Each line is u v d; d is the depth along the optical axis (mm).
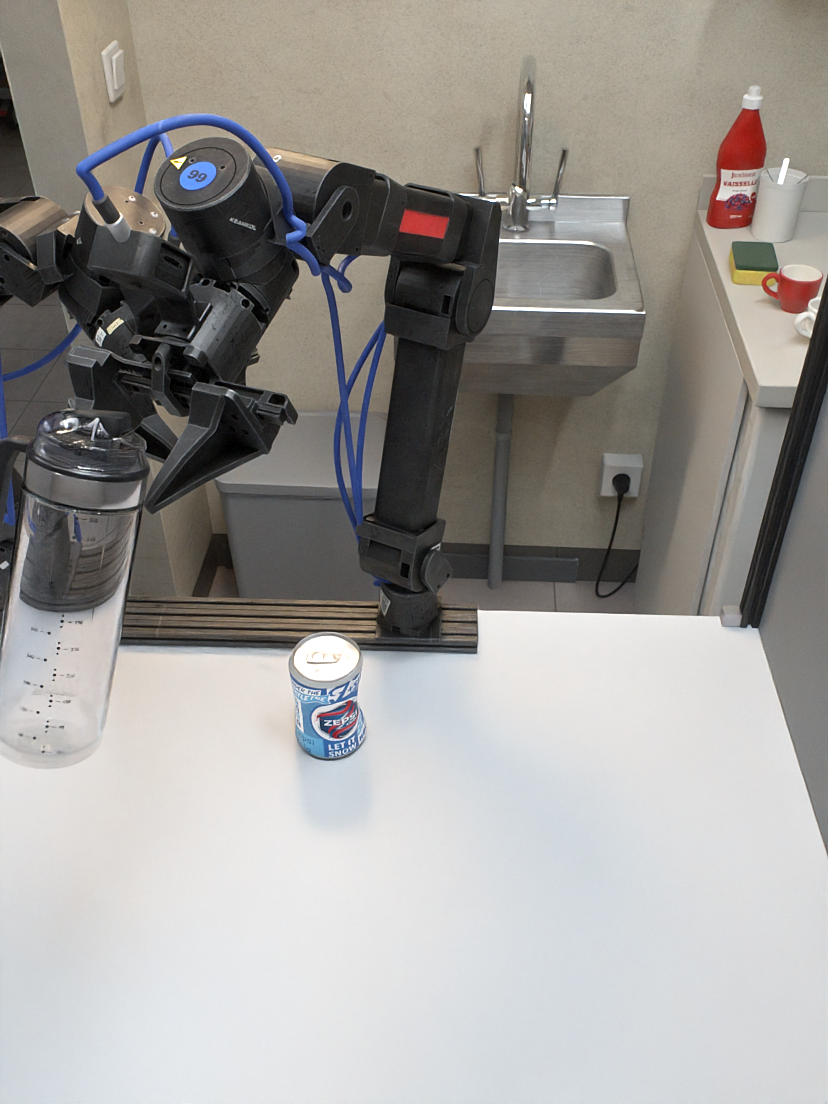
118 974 871
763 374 1457
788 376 1452
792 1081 805
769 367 1471
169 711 1090
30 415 3049
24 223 838
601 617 1197
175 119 584
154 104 1860
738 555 1650
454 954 883
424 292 945
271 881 936
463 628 1156
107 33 1676
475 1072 810
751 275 1656
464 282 928
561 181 1850
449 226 887
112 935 897
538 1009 847
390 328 965
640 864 949
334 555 2128
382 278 2039
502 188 1914
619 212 1914
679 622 1190
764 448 1523
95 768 1033
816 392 991
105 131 1680
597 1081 805
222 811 994
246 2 1748
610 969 873
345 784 1017
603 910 914
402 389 992
